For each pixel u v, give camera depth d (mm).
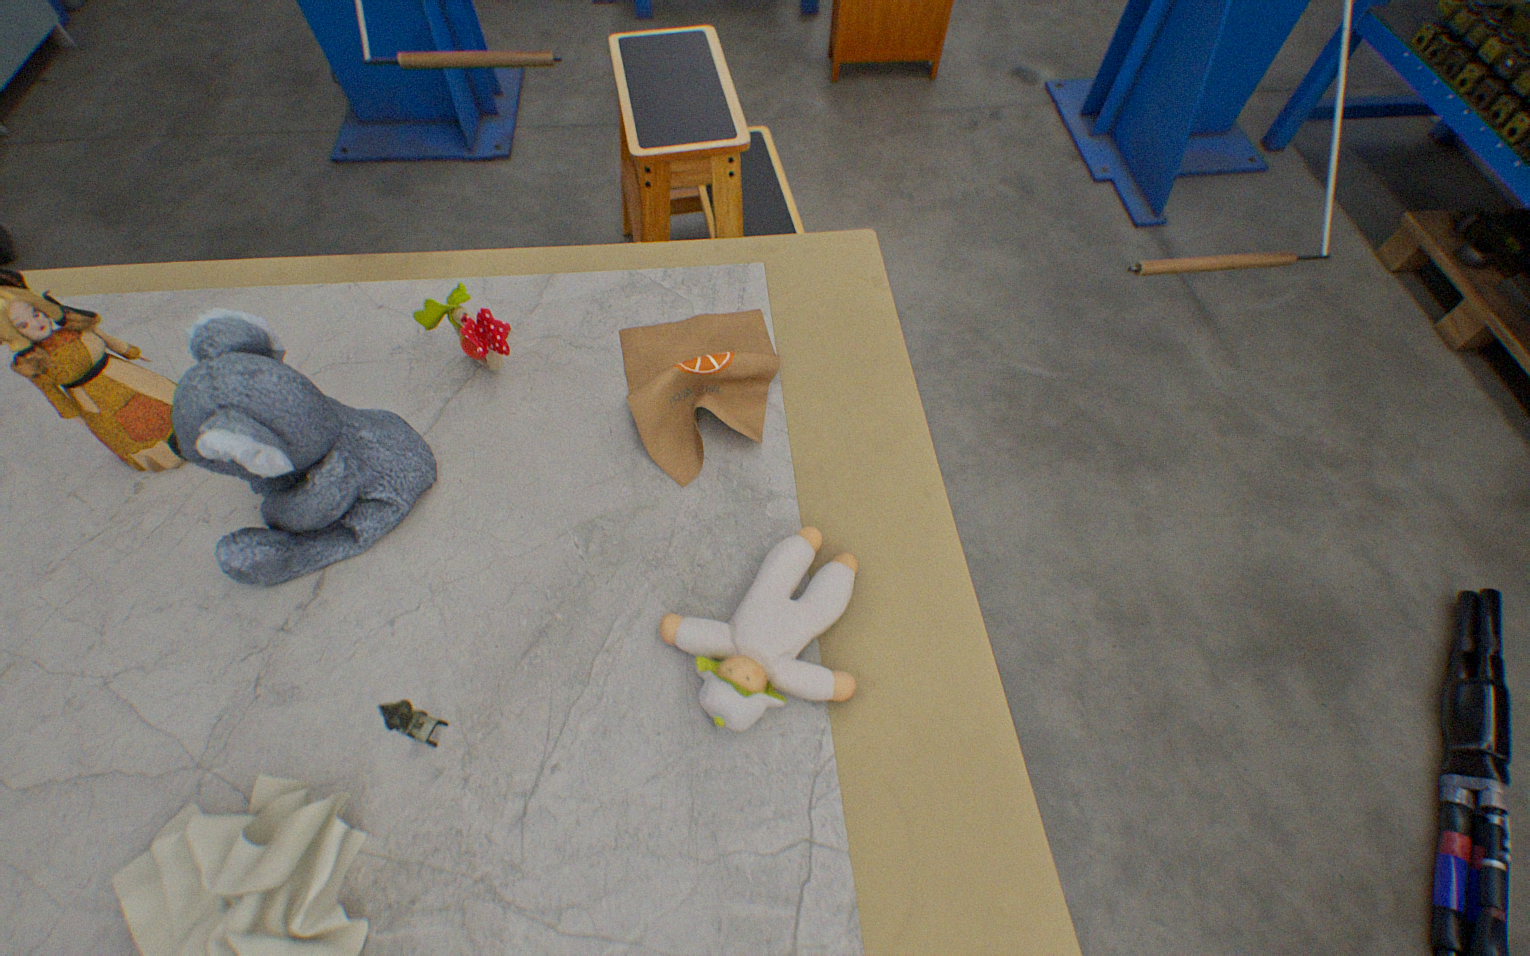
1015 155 2395
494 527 638
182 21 2801
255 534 565
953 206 2254
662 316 783
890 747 539
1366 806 1325
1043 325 1977
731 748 537
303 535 601
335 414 574
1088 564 1582
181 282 802
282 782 498
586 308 788
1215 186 2303
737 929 476
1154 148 2180
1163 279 2075
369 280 809
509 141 2383
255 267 817
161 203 2216
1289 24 2121
